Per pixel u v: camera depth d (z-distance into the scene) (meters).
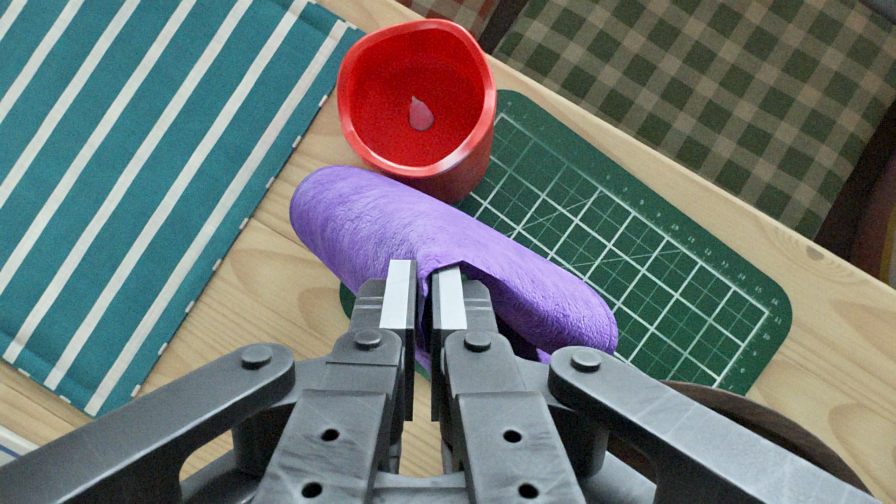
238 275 0.344
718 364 0.340
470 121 0.284
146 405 0.083
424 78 0.288
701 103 0.628
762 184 0.620
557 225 0.343
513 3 0.668
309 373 0.100
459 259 0.134
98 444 0.075
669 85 0.628
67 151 0.344
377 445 0.071
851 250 0.654
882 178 0.653
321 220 0.213
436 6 0.628
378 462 0.073
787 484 0.071
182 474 0.338
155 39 0.347
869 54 0.626
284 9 0.349
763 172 0.621
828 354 0.343
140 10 0.348
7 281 0.340
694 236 0.343
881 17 0.634
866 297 0.345
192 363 0.341
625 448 0.310
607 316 0.179
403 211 0.170
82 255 0.341
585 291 0.183
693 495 0.077
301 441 0.069
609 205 0.344
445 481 0.073
